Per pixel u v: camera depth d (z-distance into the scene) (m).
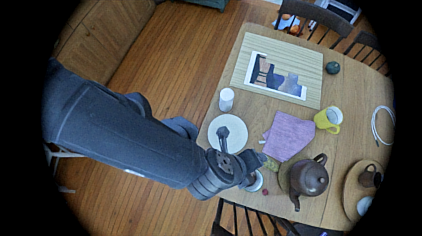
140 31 1.755
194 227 1.196
